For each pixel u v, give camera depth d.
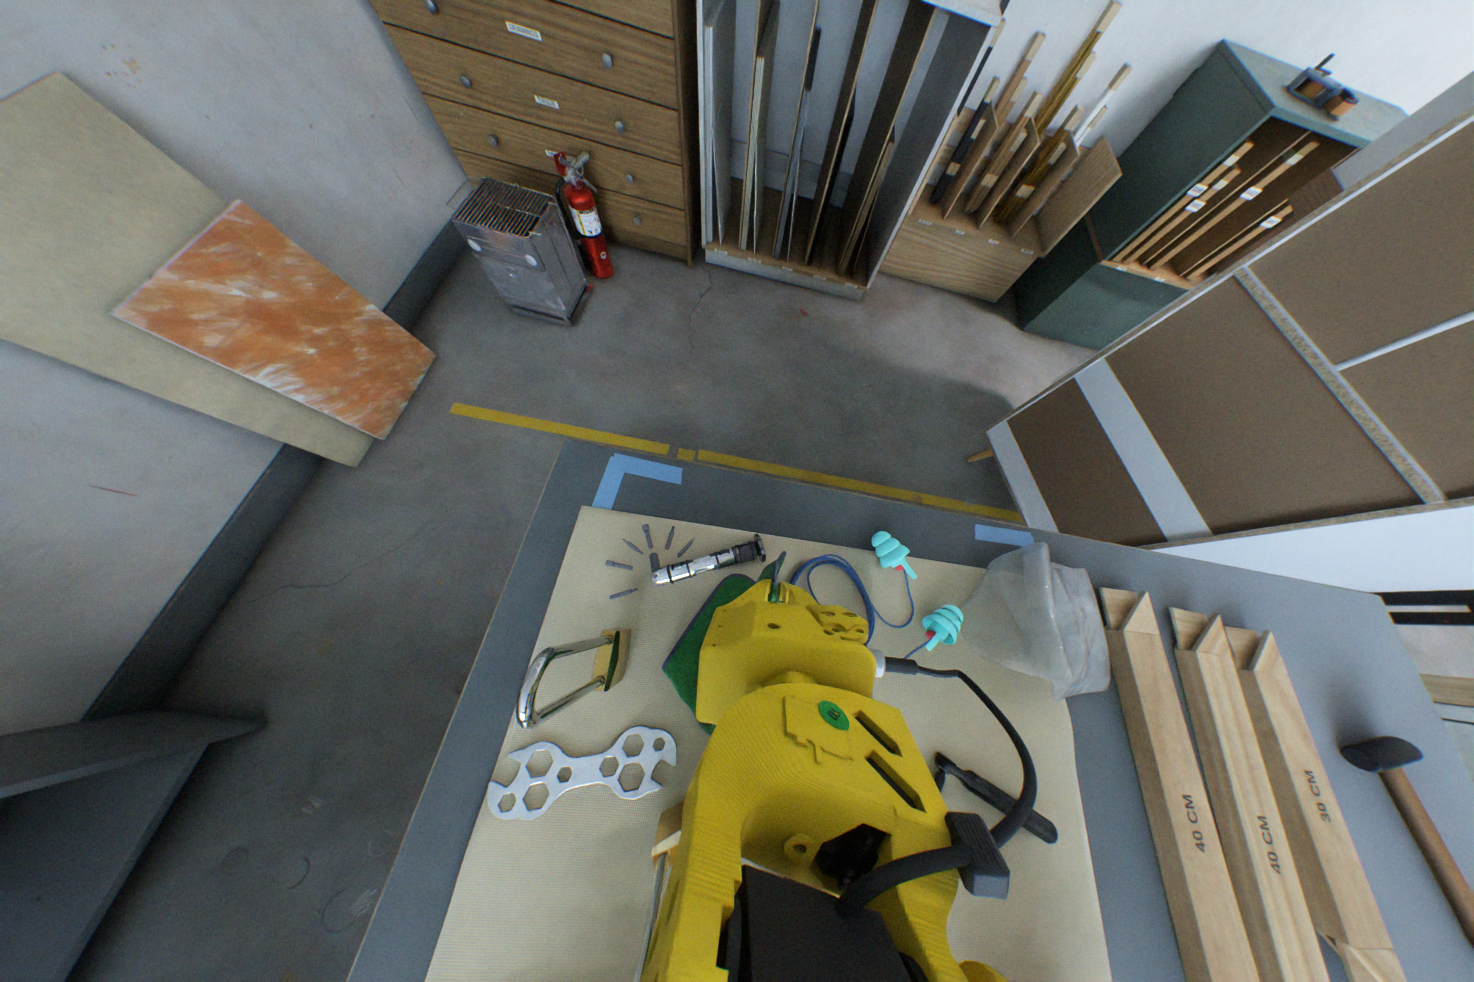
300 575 0.982
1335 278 0.620
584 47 1.008
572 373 1.342
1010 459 1.293
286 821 0.816
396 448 1.141
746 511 0.320
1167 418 0.861
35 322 0.610
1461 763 0.355
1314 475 0.669
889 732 0.097
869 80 1.394
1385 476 0.601
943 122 1.102
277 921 0.763
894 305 1.781
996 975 0.057
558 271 1.262
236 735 0.812
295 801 0.829
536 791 0.228
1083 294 1.649
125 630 0.787
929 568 0.329
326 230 1.009
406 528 1.066
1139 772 0.295
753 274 1.689
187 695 0.861
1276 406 0.701
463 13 0.979
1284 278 0.671
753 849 0.074
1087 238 1.579
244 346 0.831
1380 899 0.295
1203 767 0.307
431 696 0.938
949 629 0.279
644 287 1.548
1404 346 0.570
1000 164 1.451
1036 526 1.230
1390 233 0.568
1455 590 0.819
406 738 0.901
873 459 1.437
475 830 0.215
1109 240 1.462
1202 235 1.466
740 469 1.321
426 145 1.239
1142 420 0.906
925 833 0.073
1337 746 0.338
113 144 0.657
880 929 0.059
